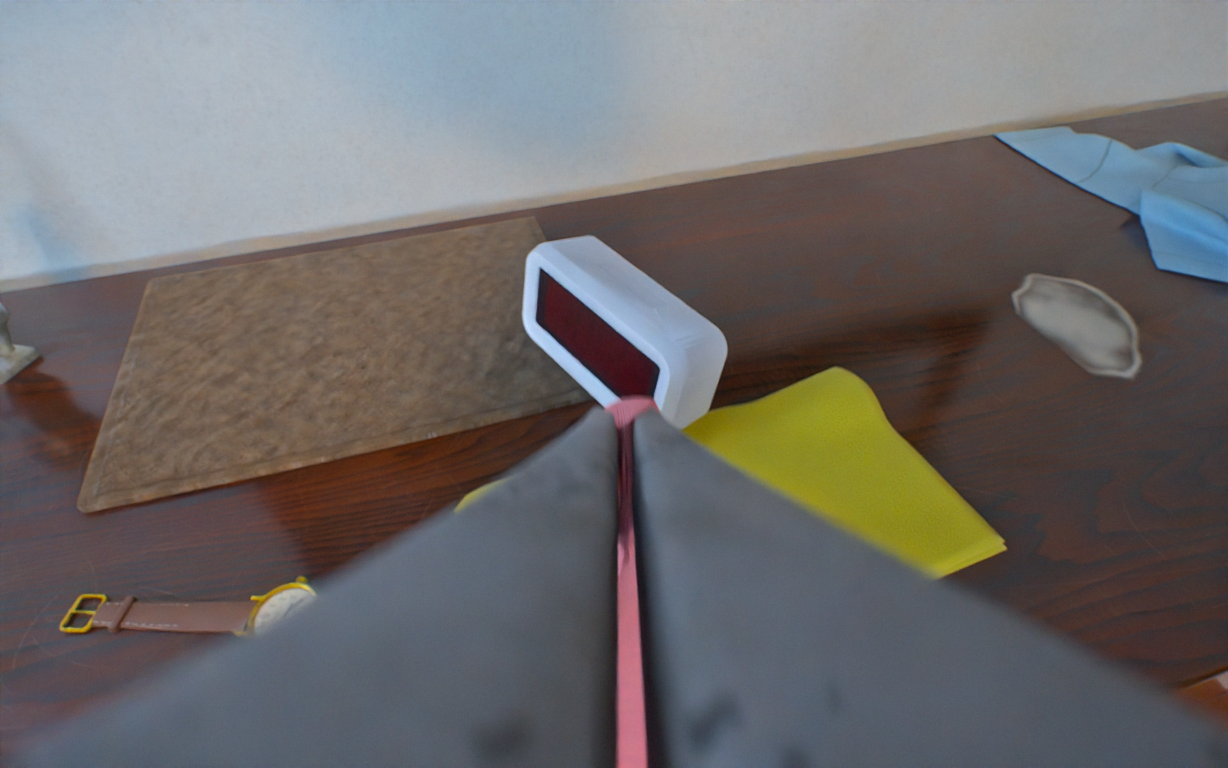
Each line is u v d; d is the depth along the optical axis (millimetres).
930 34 591
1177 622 290
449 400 385
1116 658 279
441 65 484
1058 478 348
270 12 431
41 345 429
